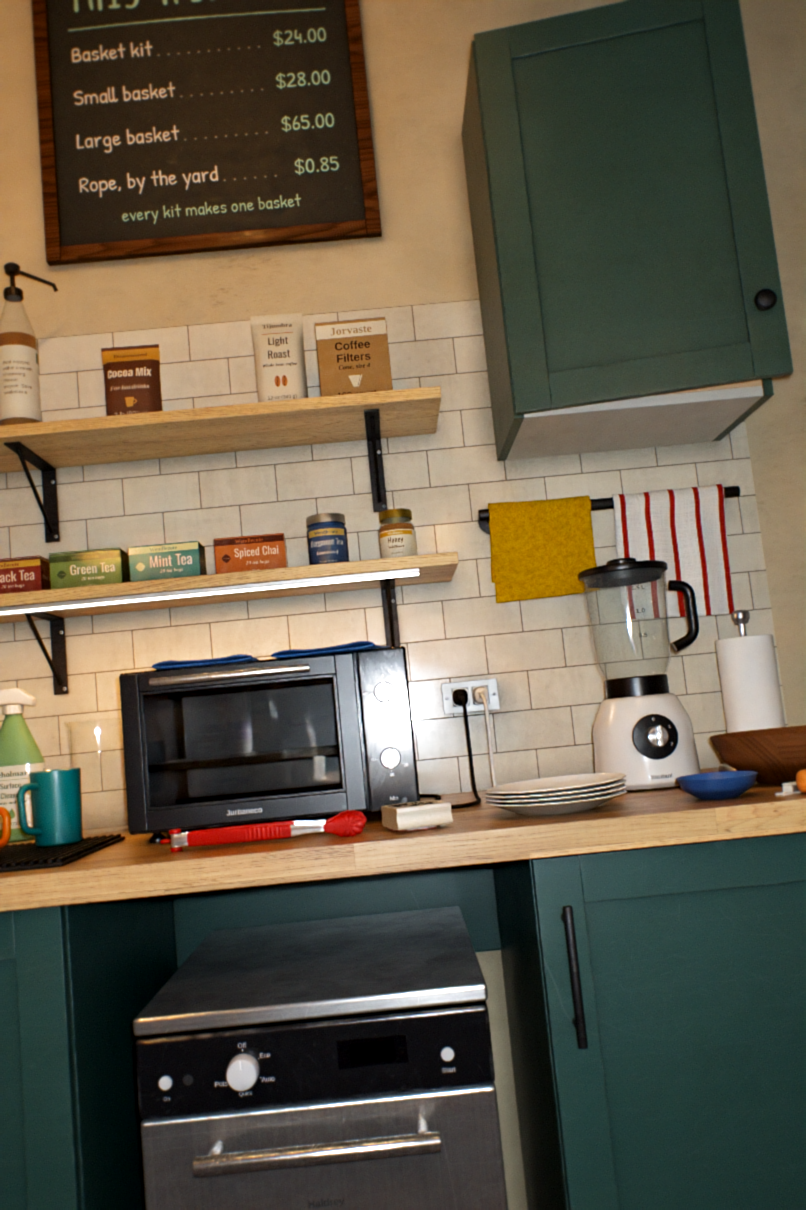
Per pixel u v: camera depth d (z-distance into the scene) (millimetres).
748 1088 1226
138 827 1450
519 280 1668
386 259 1993
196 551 1779
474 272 1991
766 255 1595
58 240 1971
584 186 1671
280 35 2034
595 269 1654
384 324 1840
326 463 1944
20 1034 1220
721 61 1639
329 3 2043
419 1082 1243
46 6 2035
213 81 2021
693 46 1659
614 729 1564
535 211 1683
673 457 1949
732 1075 1228
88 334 1971
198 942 1805
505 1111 1806
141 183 1995
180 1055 1245
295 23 2037
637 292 1637
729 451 1951
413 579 1839
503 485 1941
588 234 1662
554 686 1896
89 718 1884
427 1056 1246
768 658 1730
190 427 1764
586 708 1891
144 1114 1236
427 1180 1233
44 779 1478
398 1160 1235
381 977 1344
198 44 2030
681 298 1622
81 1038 1266
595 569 1600
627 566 1576
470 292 1986
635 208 1651
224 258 1991
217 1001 1303
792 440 1955
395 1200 1230
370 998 1260
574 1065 1220
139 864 1227
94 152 2002
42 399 1955
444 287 1987
